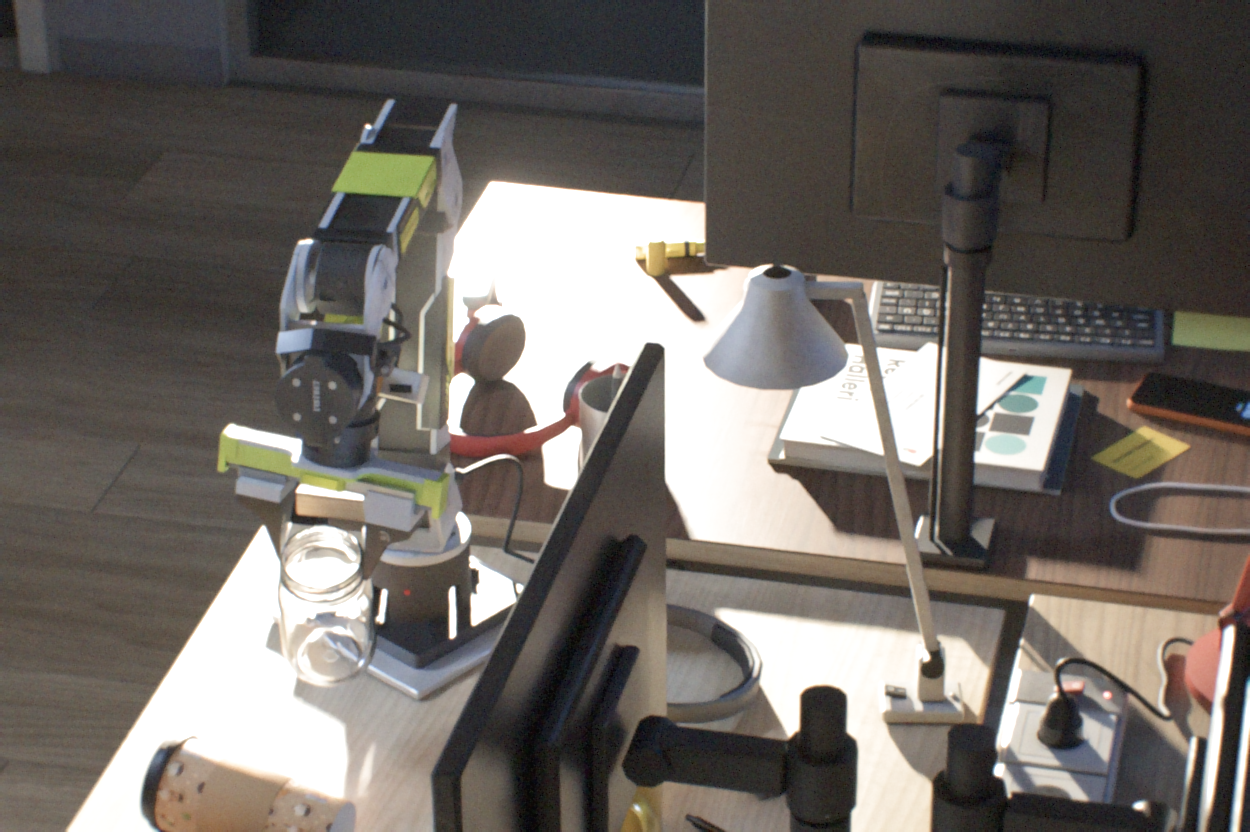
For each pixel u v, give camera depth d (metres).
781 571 2.974
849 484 3.063
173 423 4.674
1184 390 3.199
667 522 3.006
